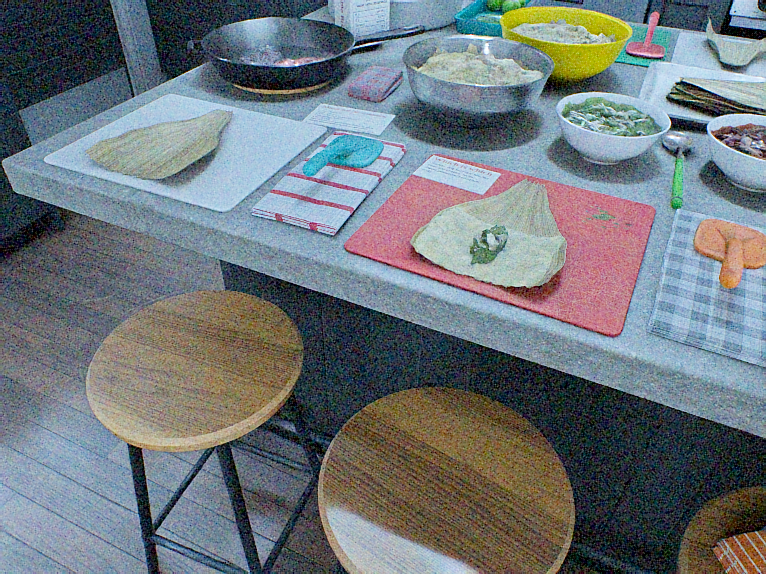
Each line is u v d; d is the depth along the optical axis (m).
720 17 2.080
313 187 0.725
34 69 2.671
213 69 1.061
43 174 0.761
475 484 0.755
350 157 0.768
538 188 0.735
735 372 0.515
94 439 1.559
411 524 0.710
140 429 0.807
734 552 0.659
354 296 0.640
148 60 3.244
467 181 0.754
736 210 0.723
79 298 1.992
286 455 1.533
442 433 0.813
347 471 0.762
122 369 0.889
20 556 1.317
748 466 0.963
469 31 1.237
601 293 0.589
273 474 1.489
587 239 0.662
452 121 0.869
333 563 1.318
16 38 2.556
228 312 0.993
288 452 1.540
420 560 0.674
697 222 0.679
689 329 0.541
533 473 0.764
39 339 1.840
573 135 0.777
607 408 1.021
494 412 0.841
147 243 2.244
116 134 0.842
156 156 0.791
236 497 0.935
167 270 2.119
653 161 0.819
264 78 0.937
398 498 0.736
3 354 1.788
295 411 1.084
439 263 0.614
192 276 2.095
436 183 0.752
